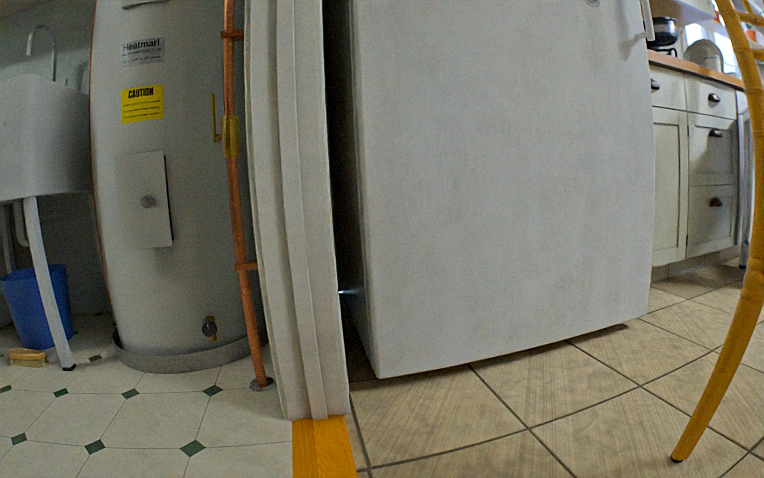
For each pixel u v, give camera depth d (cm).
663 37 154.5
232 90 76.4
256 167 64.9
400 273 79.4
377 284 78.5
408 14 72.6
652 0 158.6
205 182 93.6
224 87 75.7
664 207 127.6
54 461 48.1
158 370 89.2
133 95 81.2
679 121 124.3
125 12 77.3
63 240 128.1
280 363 70.4
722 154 135.5
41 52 113.4
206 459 58.5
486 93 78.9
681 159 126.6
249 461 59.3
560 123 84.4
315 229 68.9
